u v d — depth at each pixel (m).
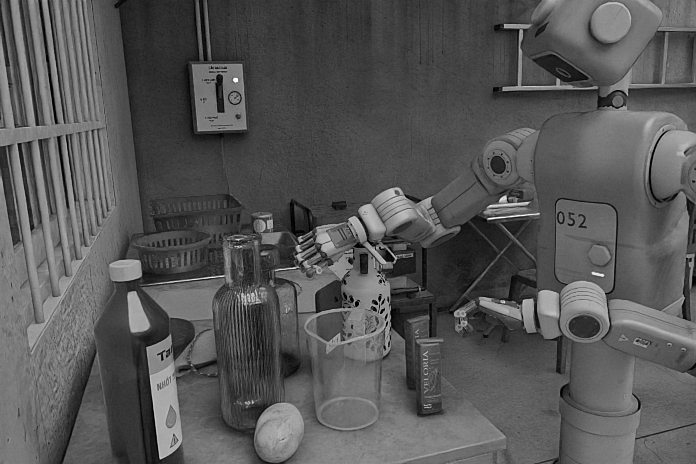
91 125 1.450
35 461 0.653
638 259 0.727
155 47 2.835
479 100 3.431
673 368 0.682
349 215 2.807
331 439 0.745
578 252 0.789
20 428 0.611
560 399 0.890
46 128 0.919
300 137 3.147
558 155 0.770
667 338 0.663
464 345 3.053
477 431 0.752
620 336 0.681
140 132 2.893
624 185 0.706
